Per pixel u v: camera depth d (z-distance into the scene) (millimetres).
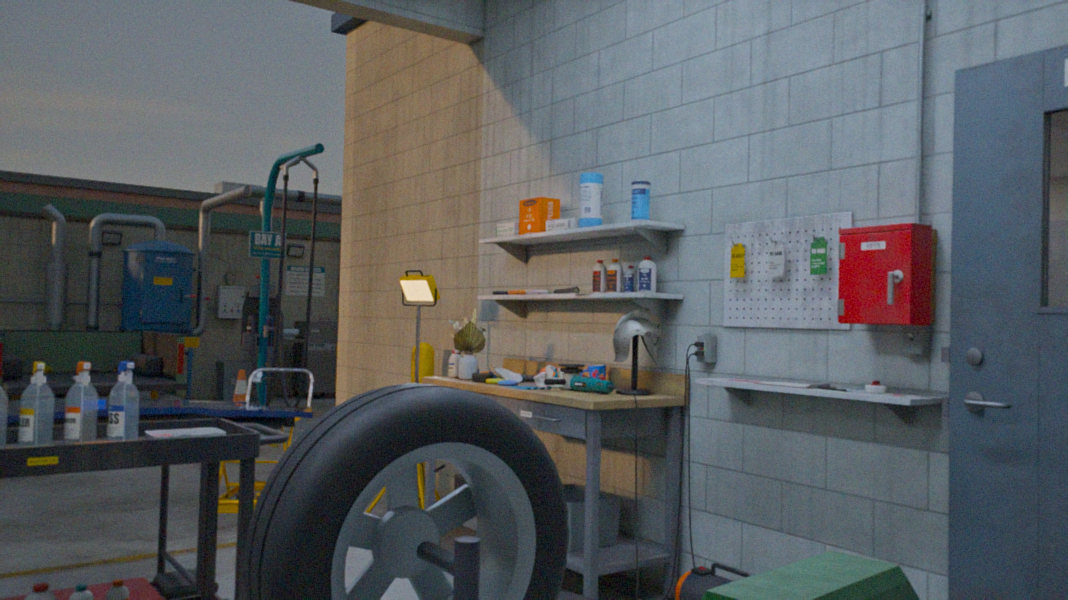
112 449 2470
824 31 3367
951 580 2830
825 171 3338
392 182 6435
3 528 4867
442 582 1948
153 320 11069
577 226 4322
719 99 3798
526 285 4961
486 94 5389
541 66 4913
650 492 4067
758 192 3601
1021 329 2677
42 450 2371
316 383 12617
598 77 4490
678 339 3950
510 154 5144
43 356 9241
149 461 2526
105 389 7703
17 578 3974
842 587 199
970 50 2898
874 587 208
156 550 4463
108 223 11287
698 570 3469
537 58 4948
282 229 9483
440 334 5764
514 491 1849
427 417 1711
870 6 3208
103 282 11674
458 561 1640
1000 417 2719
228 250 12622
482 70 5438
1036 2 2736
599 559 3735
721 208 3765
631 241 4236
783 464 3452
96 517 5153
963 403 2814
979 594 2756
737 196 3693
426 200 5989
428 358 5554
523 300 4960
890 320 2919
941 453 2928
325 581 1594
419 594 1911
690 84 3945
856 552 3176
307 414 3340
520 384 4362
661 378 3989
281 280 9512
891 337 3090
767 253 3536
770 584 198
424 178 6024
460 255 5584
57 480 6248
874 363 3140
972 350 2784
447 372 5670
